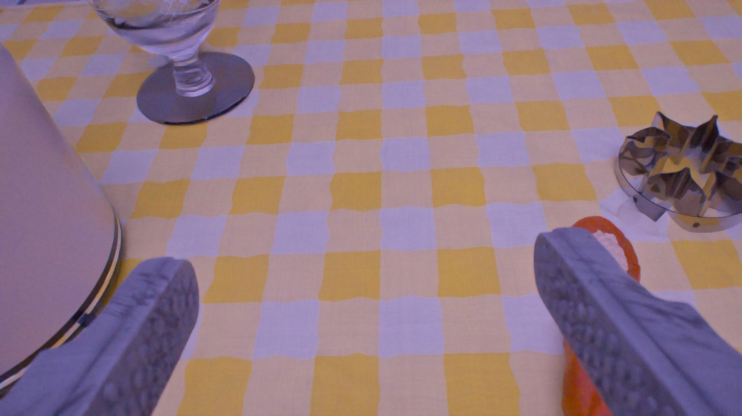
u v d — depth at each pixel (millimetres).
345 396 249
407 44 435
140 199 343
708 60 391
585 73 392
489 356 256
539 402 240
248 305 285
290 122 382
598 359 93
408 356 259
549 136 352
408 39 440
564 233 117
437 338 264
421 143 357
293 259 302
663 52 401
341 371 257
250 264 302
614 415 88
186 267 121
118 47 467
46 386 80
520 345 258
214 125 386
